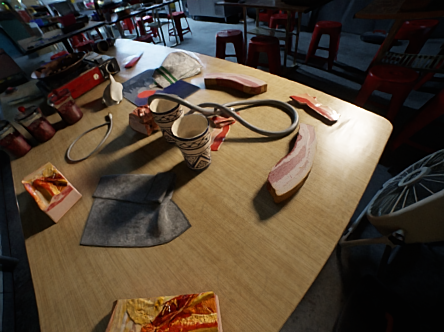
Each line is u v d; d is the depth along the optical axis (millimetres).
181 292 325
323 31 1946
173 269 352
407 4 1095
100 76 880
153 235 394
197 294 268
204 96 691
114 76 943
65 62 905
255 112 601
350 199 387
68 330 299
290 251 345
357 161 443
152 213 428
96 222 430
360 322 705
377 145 464
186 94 710
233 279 329
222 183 458
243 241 370
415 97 1689
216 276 336
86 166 554
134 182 485
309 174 441
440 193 560
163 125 495
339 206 382
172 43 3385
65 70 761
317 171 443
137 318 254
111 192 477
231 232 384
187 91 722
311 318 813
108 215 439
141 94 762
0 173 1769
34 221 453
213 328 236
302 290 300
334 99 603
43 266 376
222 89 706
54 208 427
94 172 534
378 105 1509
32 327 923
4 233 1287
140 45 1221
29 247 408
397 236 636
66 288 343
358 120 530
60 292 339
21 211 480
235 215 406
